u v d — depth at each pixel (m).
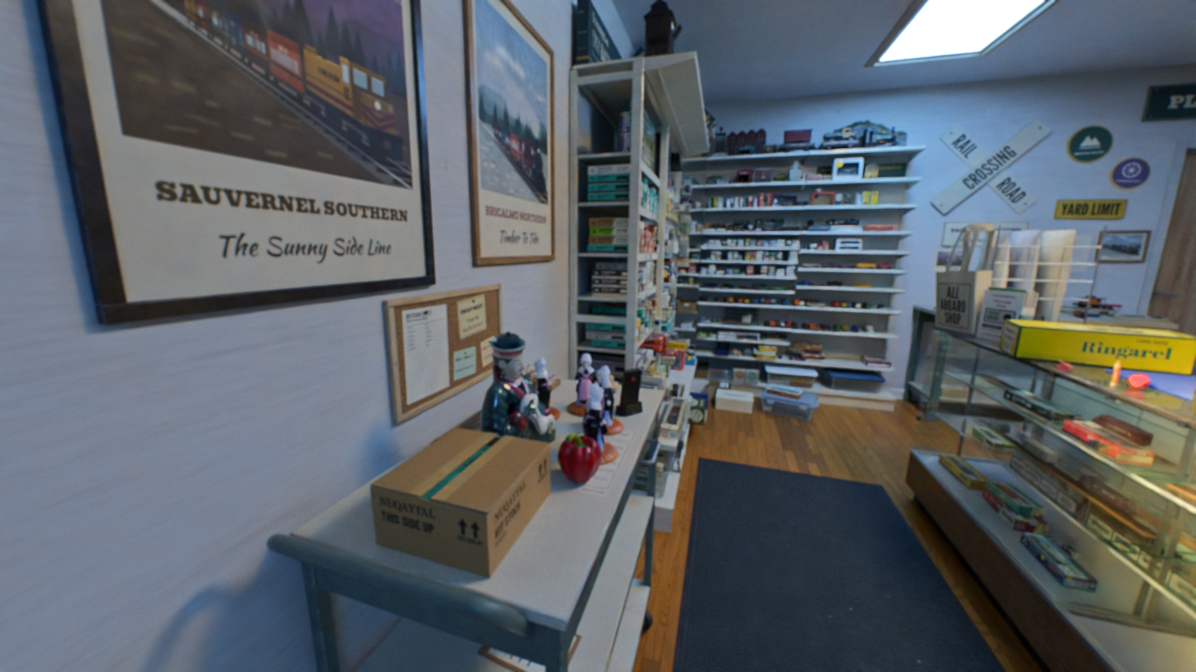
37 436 0.414
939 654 1.335
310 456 0.709
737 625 1.444
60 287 0.423
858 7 2.242
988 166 3.222
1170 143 2.891
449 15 0.976
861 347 3.739
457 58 1.015
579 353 2.072
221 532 0.583
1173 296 3.099
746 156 3.535
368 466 0.832
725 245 3.731
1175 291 3.091
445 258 1.023
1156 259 3.013
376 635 0.880
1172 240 3.049
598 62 1.657
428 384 0.978
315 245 0.687
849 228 3.434
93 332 0.449
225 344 0.574
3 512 0.395
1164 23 2.312
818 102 3.525
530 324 1.511
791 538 1.889
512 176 1.302
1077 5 2.171
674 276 3.171
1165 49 2.607
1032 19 2.292
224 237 0.559
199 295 0.536
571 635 0.576
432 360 0.987
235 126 0.562
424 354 0.958
